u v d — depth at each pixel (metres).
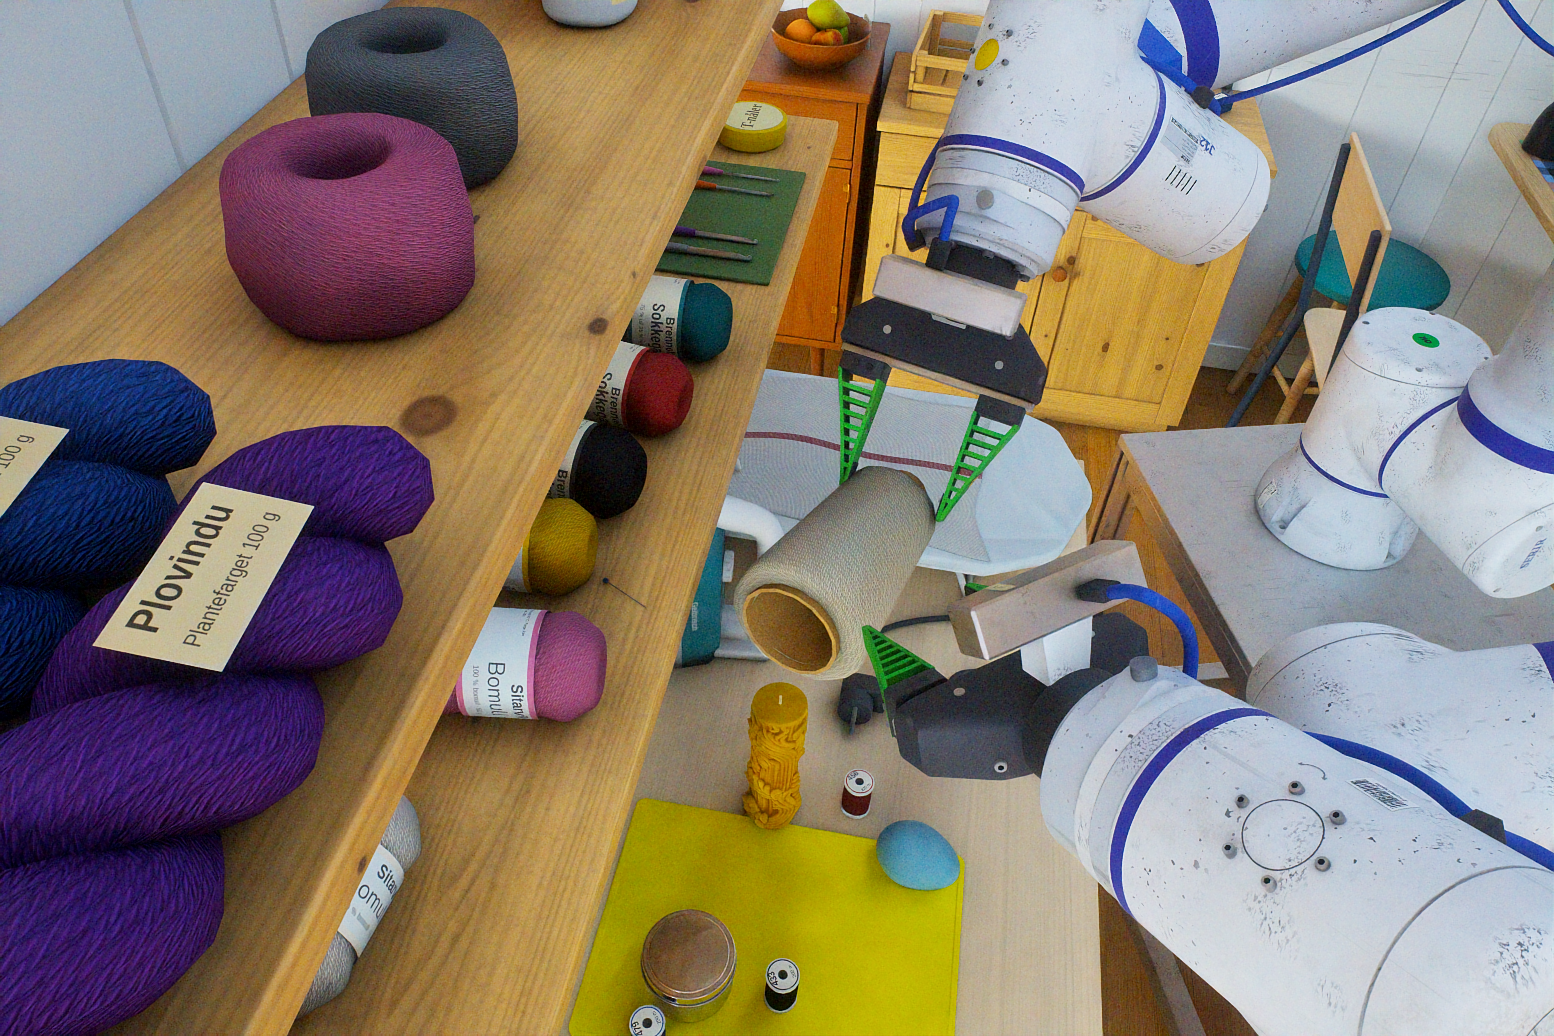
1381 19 0.904
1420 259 2.500
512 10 0.652
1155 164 0.754
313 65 0.461
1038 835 1.094
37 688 0.245
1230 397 2.854
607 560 0.741
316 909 0.260
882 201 2.386
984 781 1.136
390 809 0.294
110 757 0.219
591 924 0.574
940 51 2.468
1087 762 0.461
